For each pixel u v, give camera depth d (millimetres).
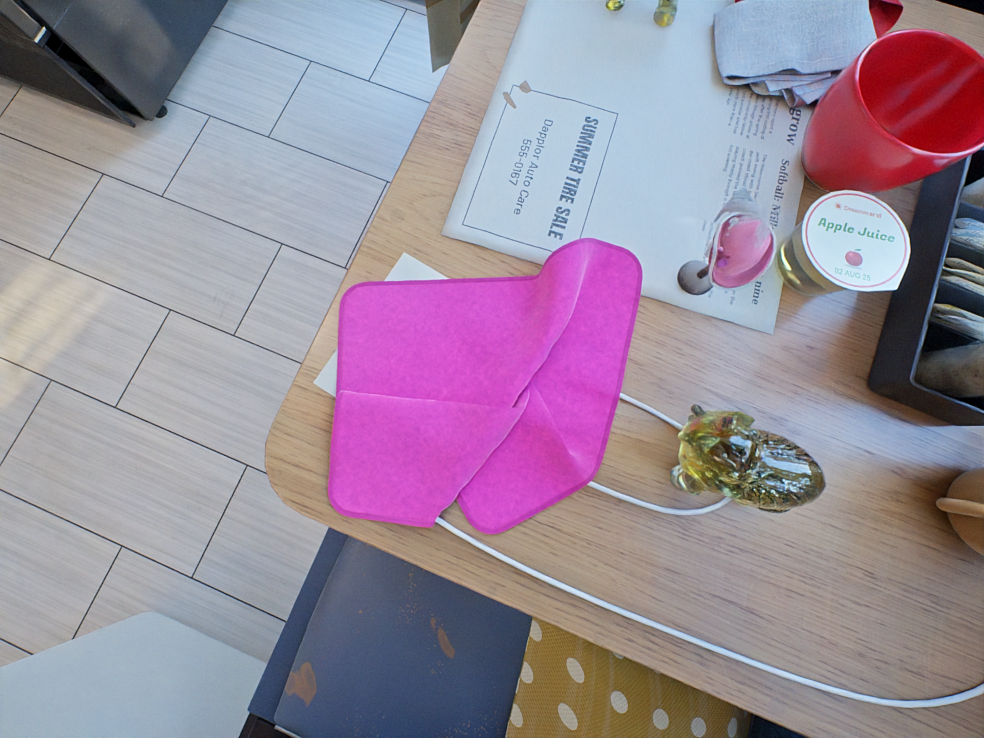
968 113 285
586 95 351
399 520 285
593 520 288
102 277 1114
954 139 290
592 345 310
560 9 366
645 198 332
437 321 313
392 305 315
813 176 325
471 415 283
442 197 334
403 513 285
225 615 961
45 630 956
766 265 263
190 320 1092
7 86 1224
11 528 997
